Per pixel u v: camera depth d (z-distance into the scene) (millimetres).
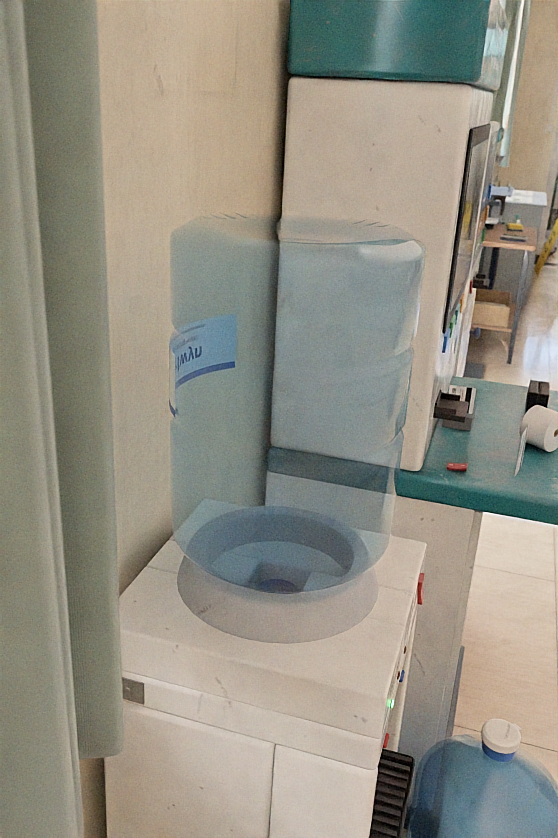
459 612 1514
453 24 1154
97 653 604
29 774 503
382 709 798
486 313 4881
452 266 1336
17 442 421
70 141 453
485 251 6188
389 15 1176
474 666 2253
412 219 1280
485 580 2663
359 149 1266
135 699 897
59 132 451
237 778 895
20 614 459
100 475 542
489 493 1398
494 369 4793
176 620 889
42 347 420
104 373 515
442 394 1562
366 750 823
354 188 1290
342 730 827
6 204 374
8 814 502
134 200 882
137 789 953
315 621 866
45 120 448
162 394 1042
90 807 1032
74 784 543
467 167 1274
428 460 1495
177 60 929
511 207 6137
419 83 1210
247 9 1112
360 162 1273
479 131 1390
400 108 1226
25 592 456
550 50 7352
